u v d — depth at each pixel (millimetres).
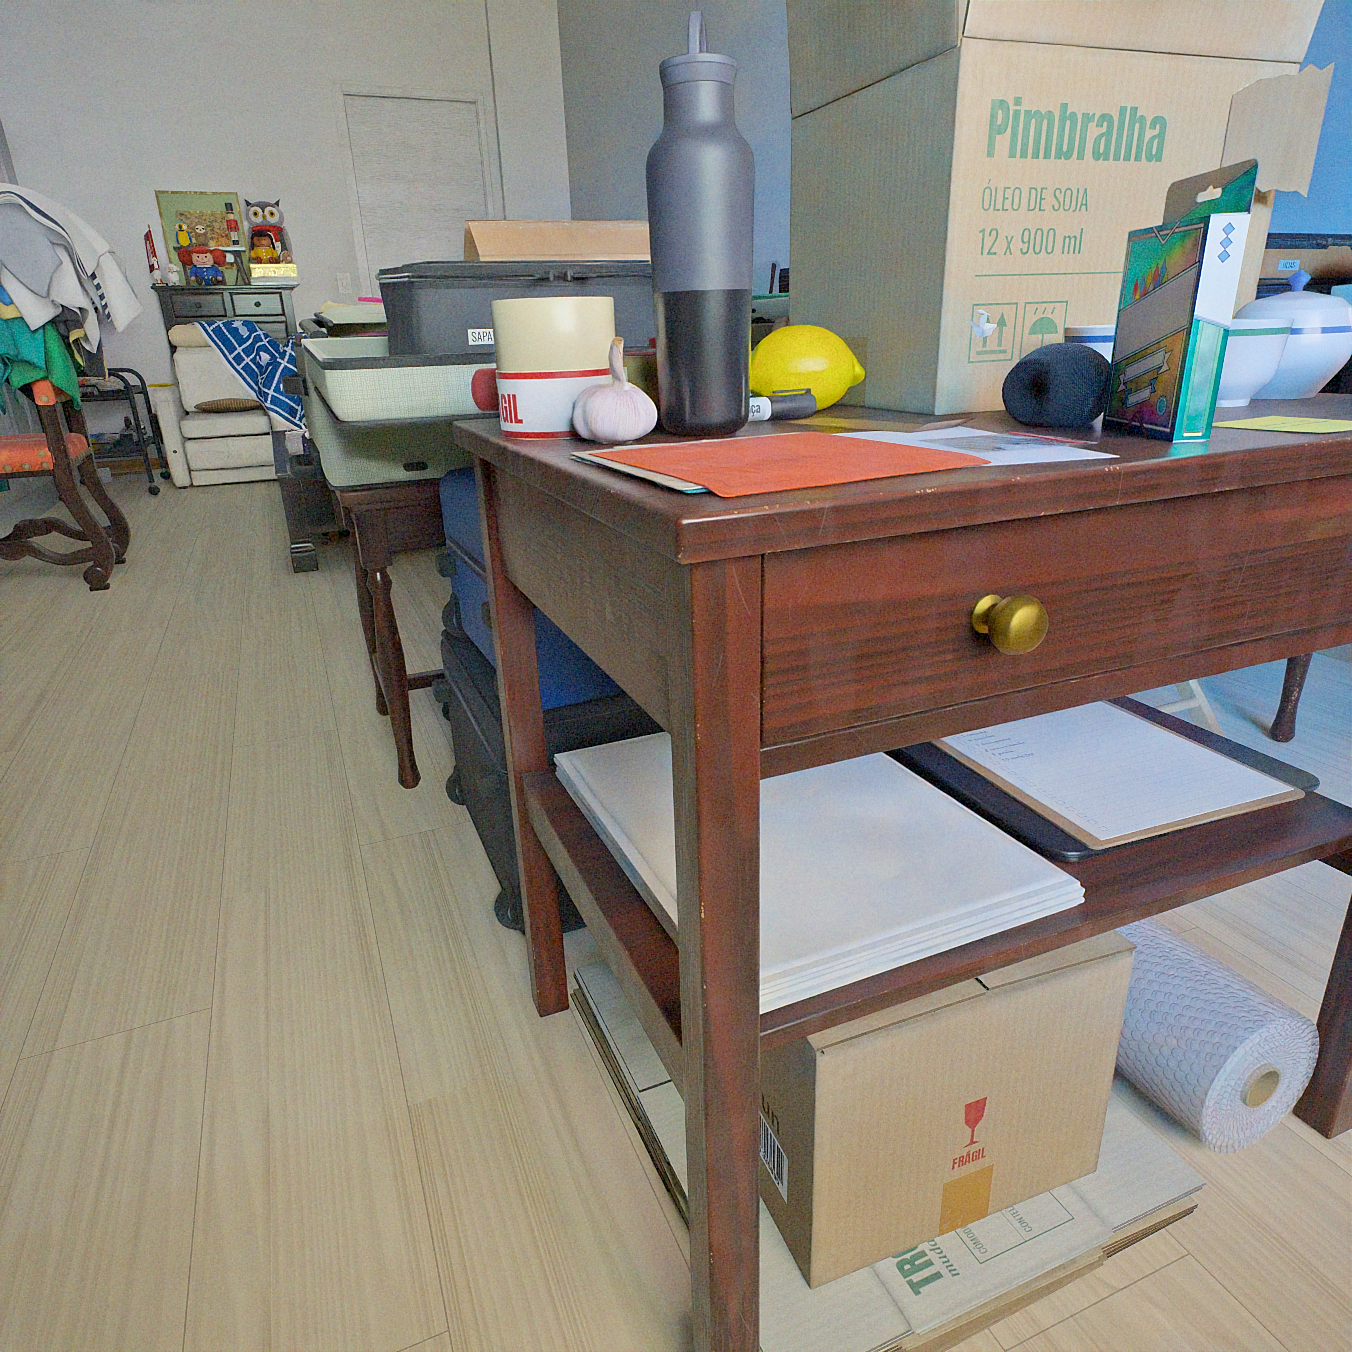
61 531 3207
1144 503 511
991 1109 707
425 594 2779
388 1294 752
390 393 924
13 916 1271
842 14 757
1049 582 503
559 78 5918
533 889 984
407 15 5549
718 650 430
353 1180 854
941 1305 688
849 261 814
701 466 483
